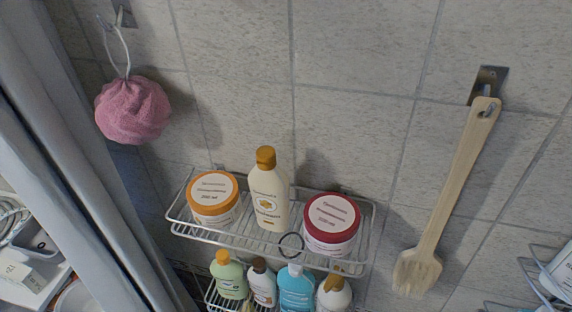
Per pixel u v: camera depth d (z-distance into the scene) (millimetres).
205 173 632
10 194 1014
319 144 552
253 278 768
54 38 514
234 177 673
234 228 801
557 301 638
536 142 445
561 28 353
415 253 612
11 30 449
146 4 470
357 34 416
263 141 583
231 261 785
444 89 432
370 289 813
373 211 584
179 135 634
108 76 584
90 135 583
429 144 493
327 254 563
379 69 438
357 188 596
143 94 505
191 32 479
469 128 417
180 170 708
